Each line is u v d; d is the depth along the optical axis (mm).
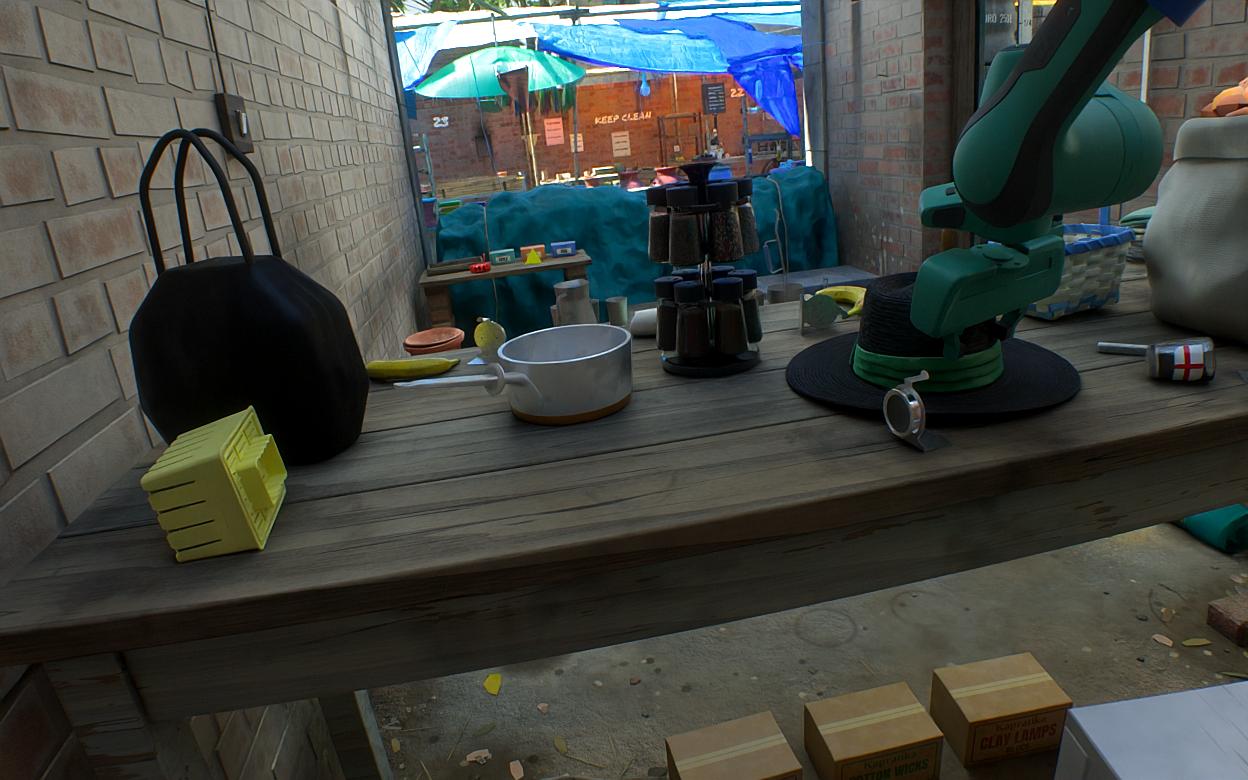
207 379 791
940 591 2038
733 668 1842
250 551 640
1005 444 687
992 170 556
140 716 630
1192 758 460
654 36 5778
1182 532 2143
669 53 5071
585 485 702
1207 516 2034
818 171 4448
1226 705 497
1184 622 1772
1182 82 2096
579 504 667
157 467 619
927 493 647
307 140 2090
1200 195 868
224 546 631
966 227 706
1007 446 683
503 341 1149
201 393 801
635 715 1723
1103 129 546
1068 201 565
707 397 894
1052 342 953
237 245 1435
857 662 1809
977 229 700
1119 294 1145
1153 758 466
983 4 3371
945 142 3606
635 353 1106
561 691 1826
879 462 682
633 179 6521
